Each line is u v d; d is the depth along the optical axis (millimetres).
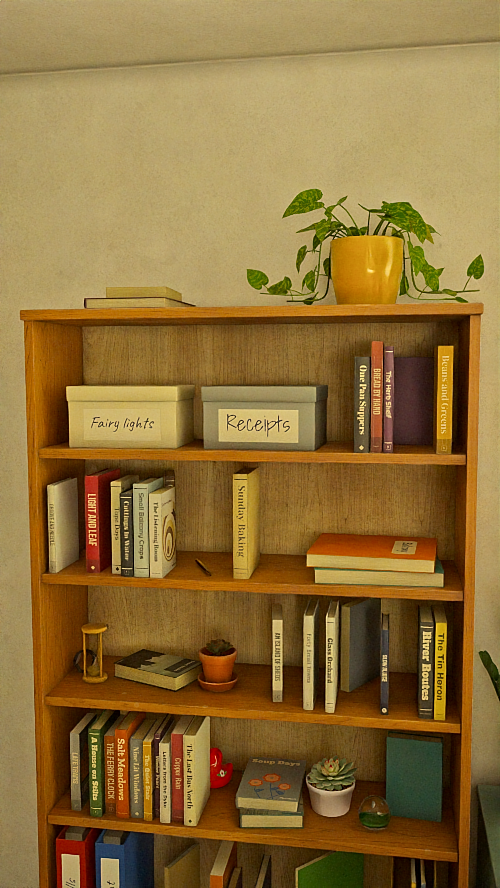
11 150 2042
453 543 1926
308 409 1712
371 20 1716
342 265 1704
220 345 1976
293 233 1944
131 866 1890
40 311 1734
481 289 1885
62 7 1648
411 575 1699
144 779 1828
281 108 1923
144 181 1993
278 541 1995
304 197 1776
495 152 1853
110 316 1709
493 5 1646
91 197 2018
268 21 1719
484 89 1845
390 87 1878
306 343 1941
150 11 1668
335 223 1728
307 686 1753
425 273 1677
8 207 2056
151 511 1764
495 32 1780
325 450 1729
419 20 1716
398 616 1963
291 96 1917
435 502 1924
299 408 1716
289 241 1948
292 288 1956
